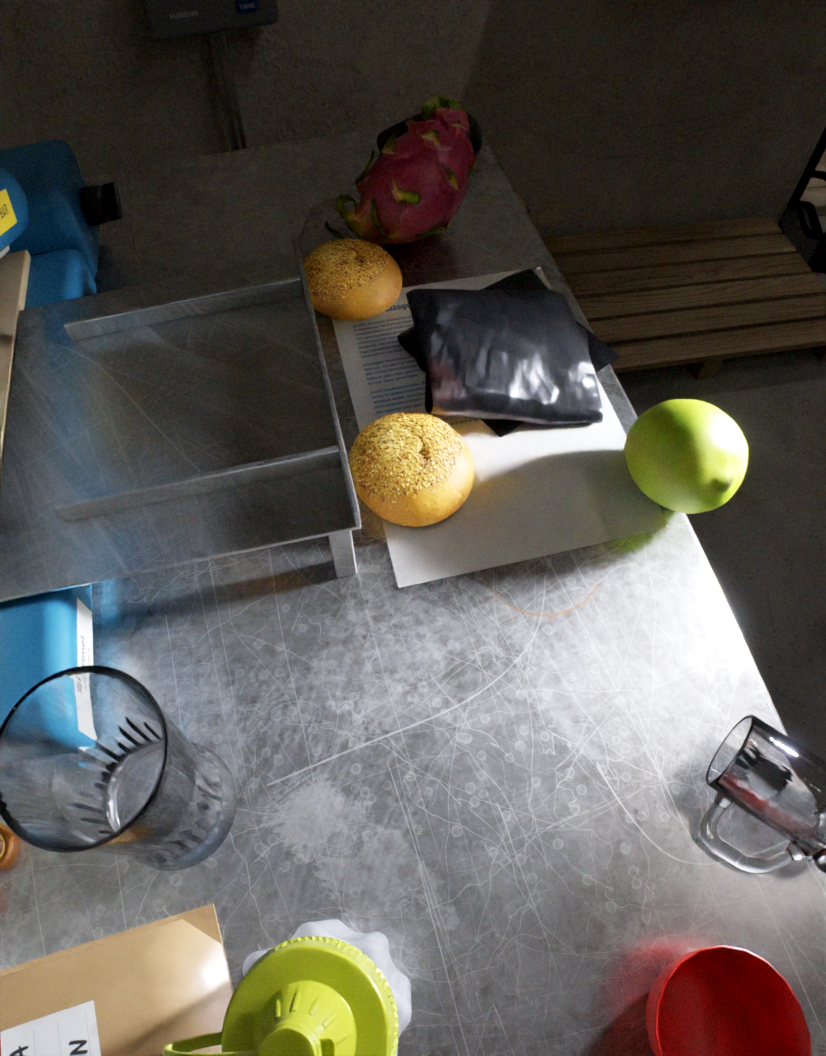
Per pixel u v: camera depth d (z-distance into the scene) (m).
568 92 1.420
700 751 0.348
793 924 0.305
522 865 0.323
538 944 0.304
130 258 0.549
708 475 0.371
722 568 1.349
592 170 1.606
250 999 0.195
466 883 0.319
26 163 0.470
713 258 1.689
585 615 0.388
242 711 0.363
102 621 0.389
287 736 0.356
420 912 0.313
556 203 1.670
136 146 1.315
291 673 0.373
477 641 0.381
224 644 0.382
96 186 0.498
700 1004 0.288
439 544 0.411
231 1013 0.193
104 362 0.407
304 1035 0.161
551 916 0.311
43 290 0.454
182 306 0.416
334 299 0.483
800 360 1.631
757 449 1.495
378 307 0.490
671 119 1.523
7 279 0.449
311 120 1.358
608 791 0.339
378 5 1.193
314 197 0.584
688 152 1.611
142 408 0.388
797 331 1.559
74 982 0.280
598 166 1.600
